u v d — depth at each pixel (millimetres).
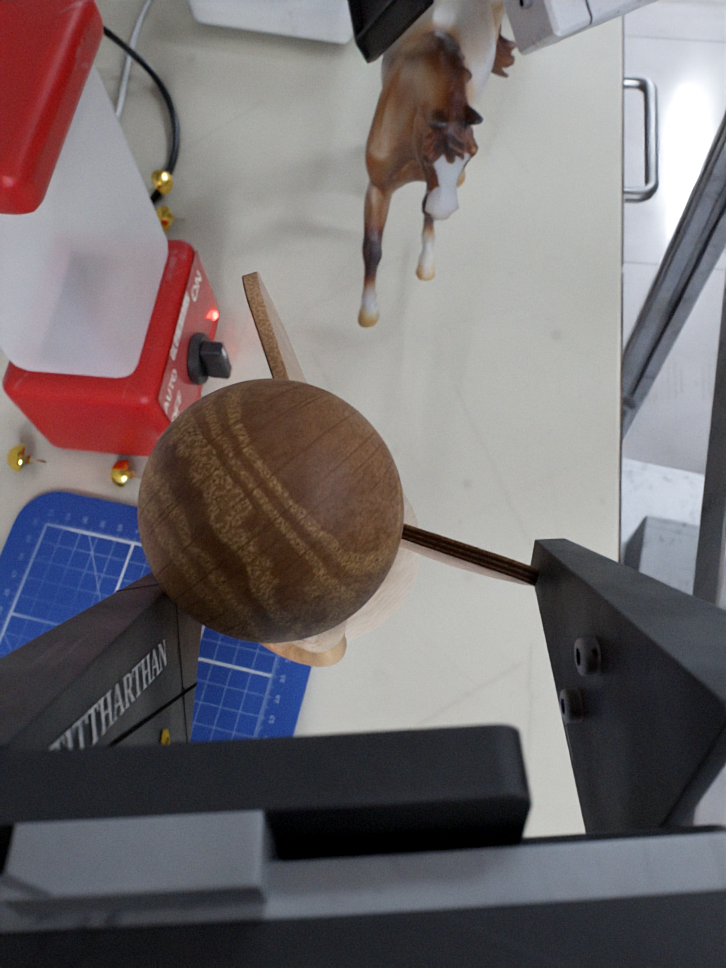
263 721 393
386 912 72
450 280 490
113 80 569
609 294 481
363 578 145
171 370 407
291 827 78
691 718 92
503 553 423
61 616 418
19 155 262
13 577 427
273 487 133
